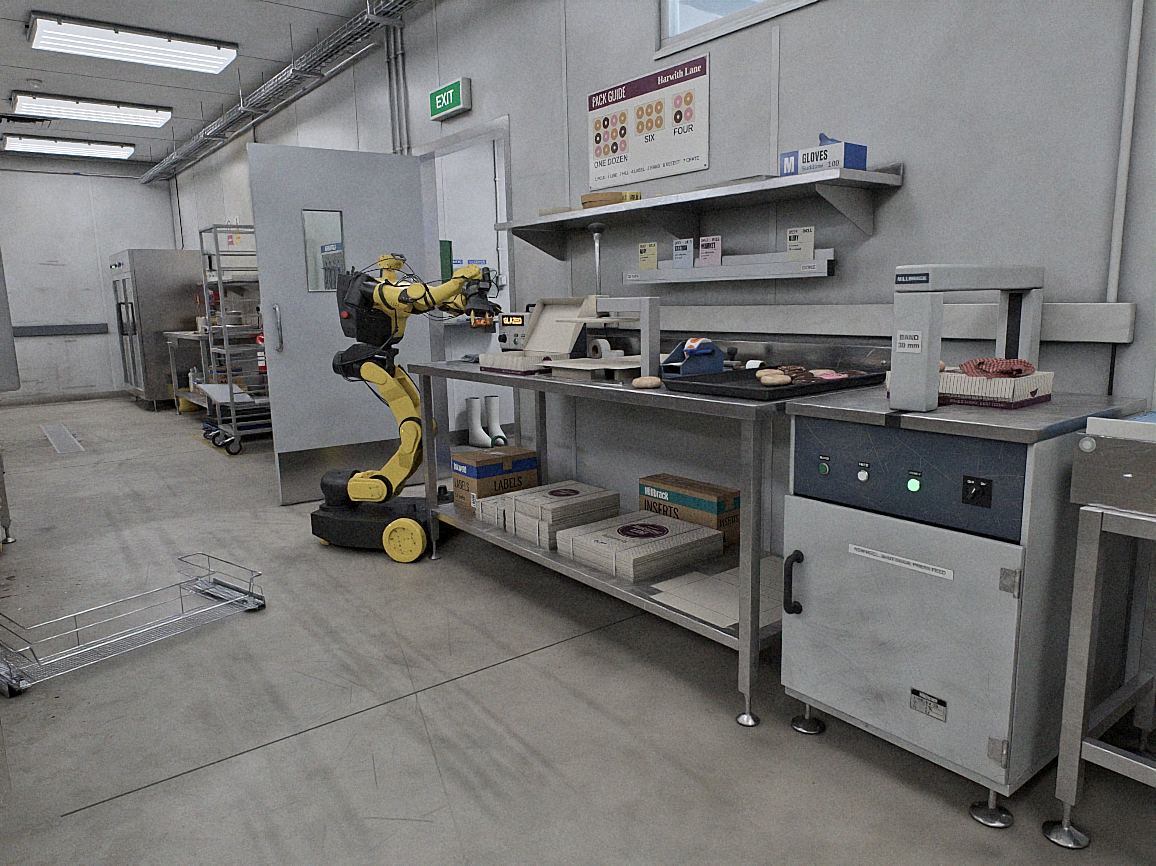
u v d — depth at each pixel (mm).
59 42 5235
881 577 1867
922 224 2402
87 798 1930
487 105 4199
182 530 4210
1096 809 1801
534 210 3980
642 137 3299
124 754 2116
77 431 7673
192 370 8583
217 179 8492
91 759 2097
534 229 3690
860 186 2427
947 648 1757
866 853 1678
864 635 1924
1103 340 2023
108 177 9902
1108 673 2005
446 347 6338
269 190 4399
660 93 3187
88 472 5751
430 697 2380
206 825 1820
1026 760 1745
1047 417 1691
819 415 1948
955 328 2321
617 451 3693
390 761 2055
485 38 4137
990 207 2240
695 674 2484
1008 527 1638
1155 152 1921
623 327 3491
